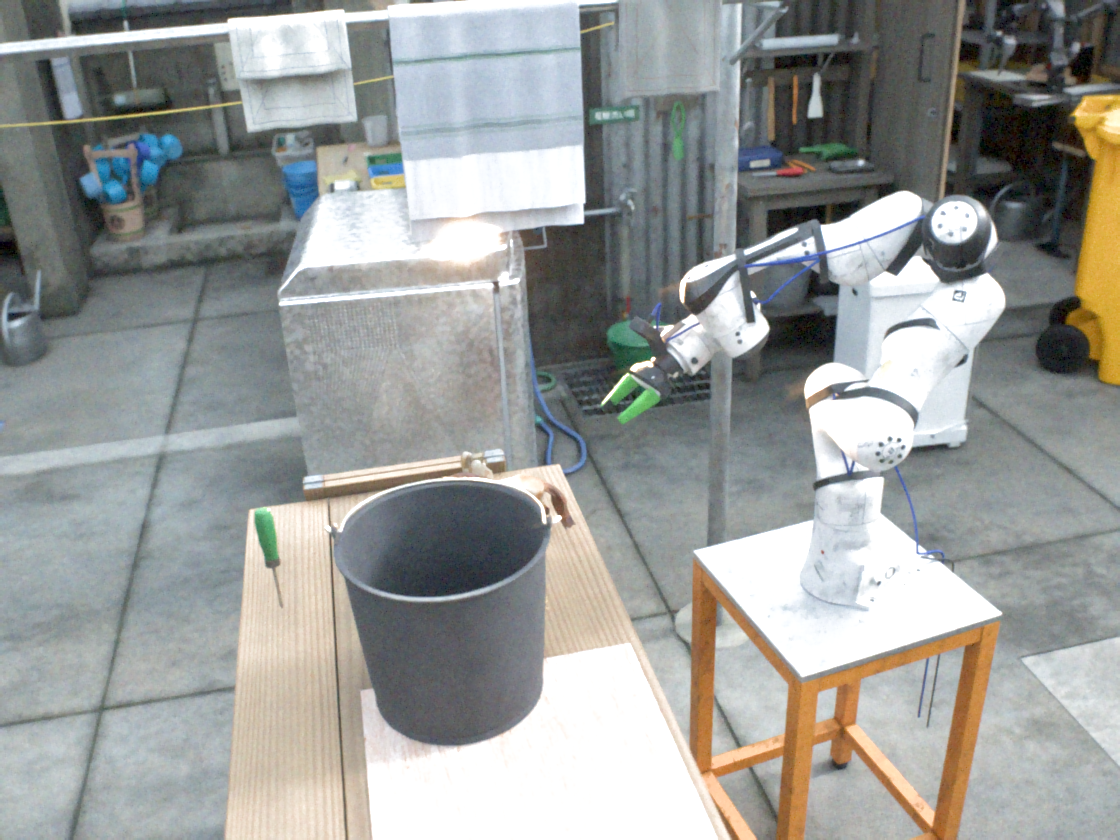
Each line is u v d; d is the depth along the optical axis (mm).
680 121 4080
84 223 5744
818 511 1792
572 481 3574
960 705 1870
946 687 2587
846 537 1768
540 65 1826
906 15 3745
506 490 1534
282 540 1934
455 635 1343
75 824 2319
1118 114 3658
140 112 6306
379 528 1533
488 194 1919
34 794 2398
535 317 4312
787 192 3835
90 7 5955
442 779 1391
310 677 1590
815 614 1791
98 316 5240
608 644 1629
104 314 5261
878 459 1617
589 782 1375
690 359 1870
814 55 4092
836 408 1683
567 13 1800
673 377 1892
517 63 1820
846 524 1757
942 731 2454
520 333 2864
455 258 2742
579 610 1709
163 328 5043
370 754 1438
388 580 1570
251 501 3551
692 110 4078
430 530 1585
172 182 6423
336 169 4582
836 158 4134
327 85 1806
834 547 1785
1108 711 2478
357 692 1555
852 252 1712
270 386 4381
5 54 1643
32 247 5086
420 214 1903
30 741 2555
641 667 1578
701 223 4295
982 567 3024
